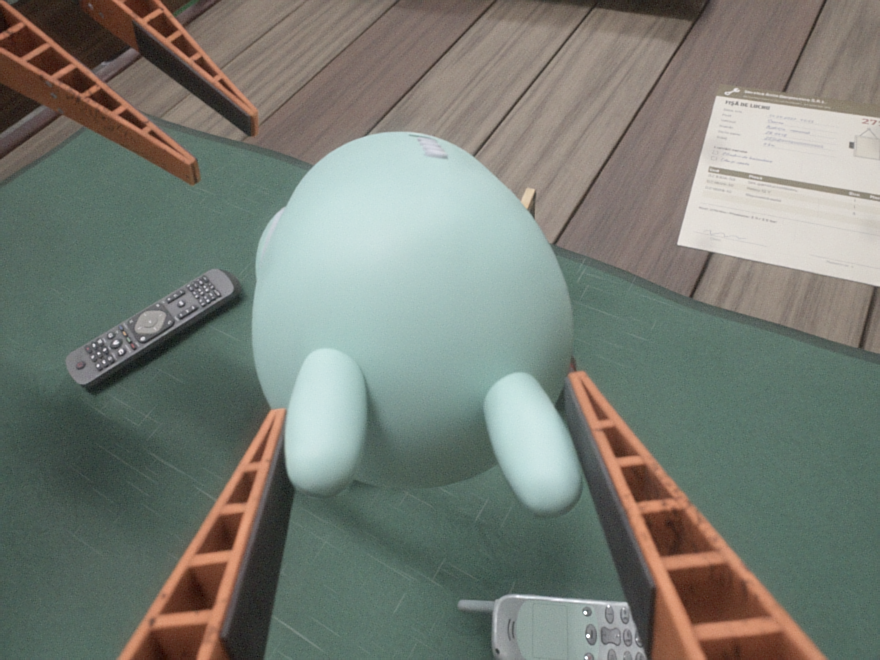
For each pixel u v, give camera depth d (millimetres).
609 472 126
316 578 503
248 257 723
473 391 175
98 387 636
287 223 203
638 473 127
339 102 889
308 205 199
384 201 179
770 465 521
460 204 180
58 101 258
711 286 636
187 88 280
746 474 519
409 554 507
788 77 825
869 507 494
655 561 105
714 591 107
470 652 461
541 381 187
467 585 489
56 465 587
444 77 900
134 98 947
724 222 684
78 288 721
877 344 579
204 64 273
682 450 536
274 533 135
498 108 845
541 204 729
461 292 170
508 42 937
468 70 904
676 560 104
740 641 92
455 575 494
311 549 517
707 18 923
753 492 509
